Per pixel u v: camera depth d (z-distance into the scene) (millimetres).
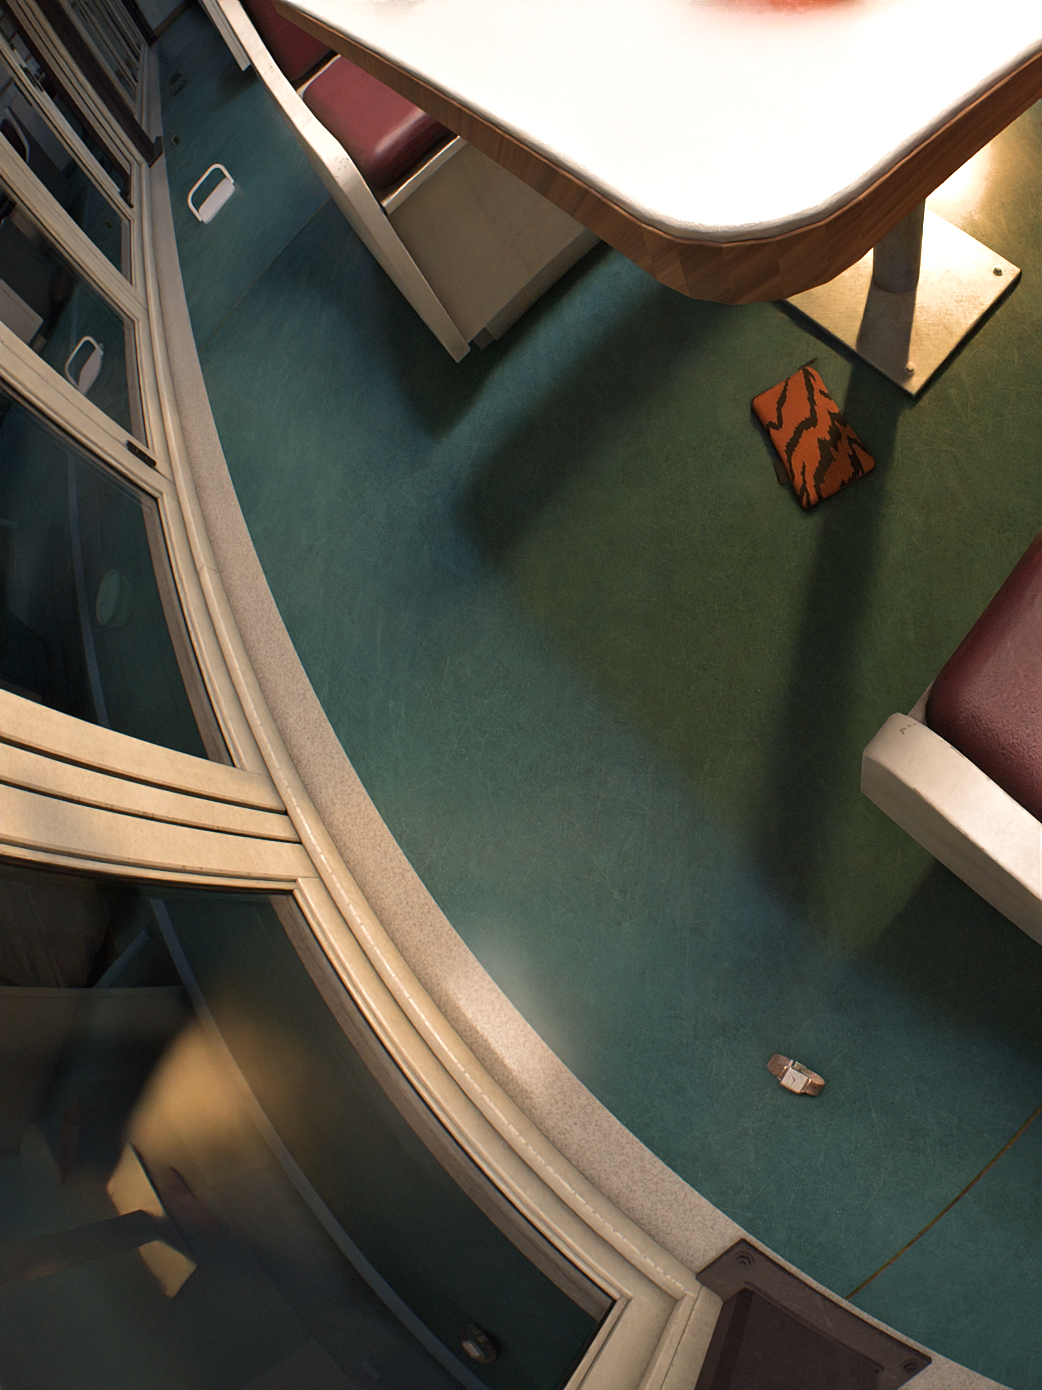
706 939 747
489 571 928
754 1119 656
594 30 203
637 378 1032
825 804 805
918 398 998
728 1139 645
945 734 402
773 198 162
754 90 180
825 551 921
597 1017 706
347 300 1161
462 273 881
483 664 879
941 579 901
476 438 1010
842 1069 681
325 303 1167
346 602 918
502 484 978
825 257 174
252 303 1208
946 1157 626
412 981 694
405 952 725
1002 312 1051
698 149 171
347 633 899
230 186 1436
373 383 1071
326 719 849
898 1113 655
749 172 166
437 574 929
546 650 884
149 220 1473
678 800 811
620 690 863
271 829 685
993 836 331
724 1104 664
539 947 739
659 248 170
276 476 1014
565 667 875
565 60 196
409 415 1037
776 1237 586
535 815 804
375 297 1153
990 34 190
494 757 832
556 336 1073
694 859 784
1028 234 1113
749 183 164
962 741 393
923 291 1055
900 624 882
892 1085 670
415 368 1074
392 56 222
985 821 333
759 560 920
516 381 1045
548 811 806
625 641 886
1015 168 1177
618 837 794
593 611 902
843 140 169
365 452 1017
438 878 768
